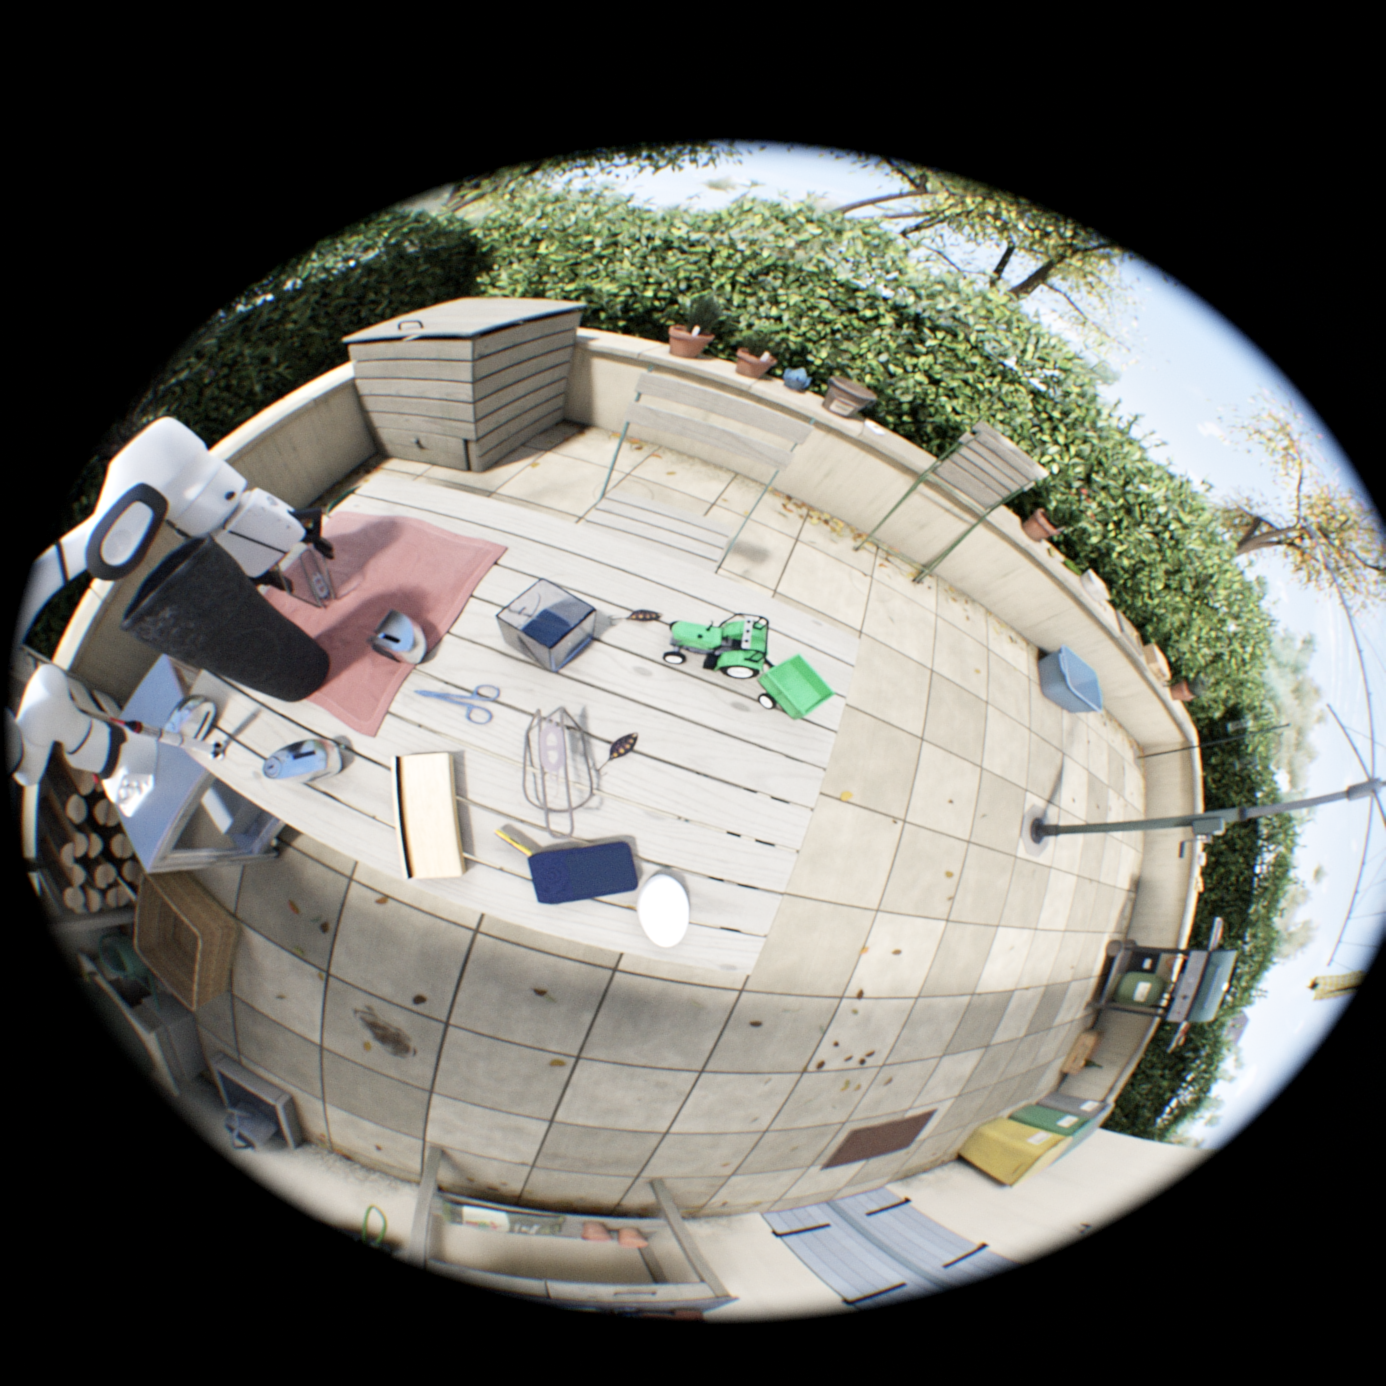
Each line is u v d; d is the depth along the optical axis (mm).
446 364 664
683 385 592
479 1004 836
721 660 491
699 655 528
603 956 999
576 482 1384
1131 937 1919
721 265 666
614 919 410
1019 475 1116
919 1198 647
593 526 823
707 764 493
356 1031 647
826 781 1368
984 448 1070
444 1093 661
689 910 438
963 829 1527
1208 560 1109
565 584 495
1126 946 1750
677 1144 808
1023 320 557
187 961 408
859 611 1642
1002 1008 1387
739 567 1500
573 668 471
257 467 576
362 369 588
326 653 360
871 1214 568
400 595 416
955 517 1529
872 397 1135
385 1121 499
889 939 1289
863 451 1356
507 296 852
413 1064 673
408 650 370
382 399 776
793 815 511
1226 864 1570
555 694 456
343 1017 649
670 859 449
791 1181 809
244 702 311
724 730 512
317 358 494
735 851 475
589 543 522
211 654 177
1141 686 1973
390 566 418
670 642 485
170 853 321
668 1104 876
